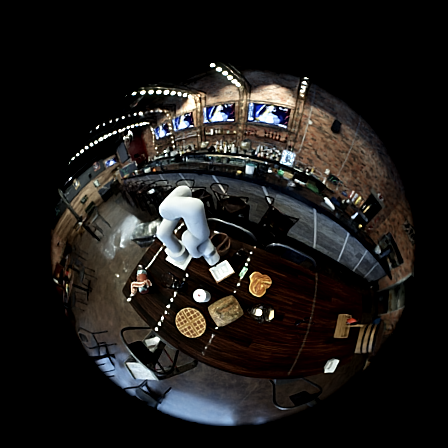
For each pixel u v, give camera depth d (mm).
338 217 882
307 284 565
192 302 483
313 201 962
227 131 2173
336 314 402
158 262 590
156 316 394
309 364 213
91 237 1508
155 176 1914
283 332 398
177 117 1543
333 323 366
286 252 708
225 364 285
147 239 1444
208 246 461
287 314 461
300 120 959
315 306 471
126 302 954
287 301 507
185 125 1997
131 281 475
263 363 286
